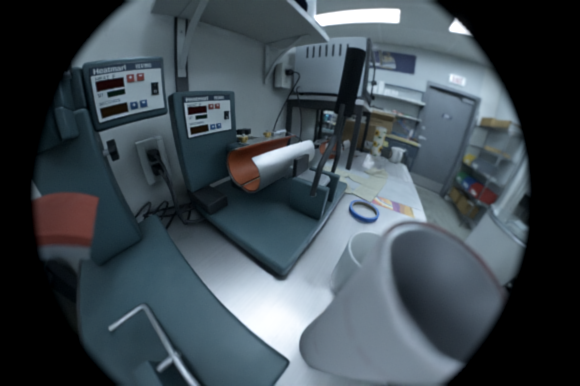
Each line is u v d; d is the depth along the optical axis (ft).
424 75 4.870
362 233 0.674
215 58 1.159
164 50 0.750
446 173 6.473
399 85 6.104
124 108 0.470
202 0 0.467
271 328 0.545
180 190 1.495
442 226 4.621
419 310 0.214
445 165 6.362
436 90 4.958
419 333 0.180
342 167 2.299
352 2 2.846
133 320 0.365
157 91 0.566
